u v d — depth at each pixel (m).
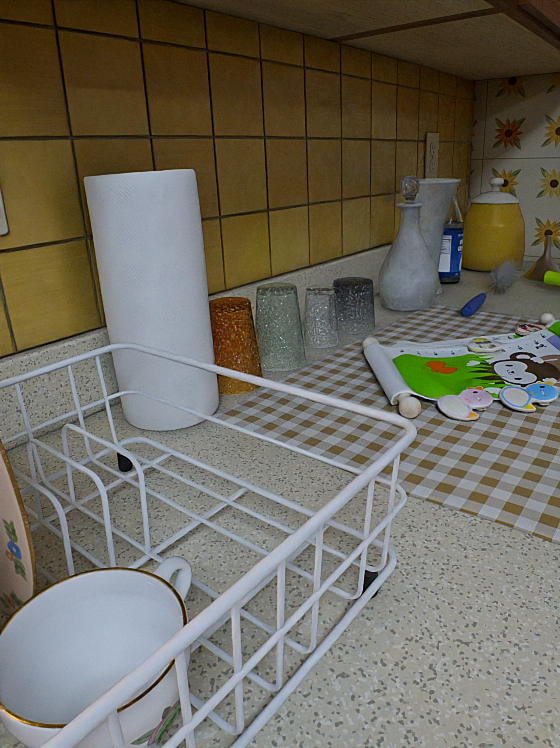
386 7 0.699
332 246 1.011
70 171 0.575
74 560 0.403
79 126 0.572
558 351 0.720
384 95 1.051
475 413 0.586
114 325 0.571
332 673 0.303
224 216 0.779
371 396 0.662
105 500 0.336
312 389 0.690
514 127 1.382
